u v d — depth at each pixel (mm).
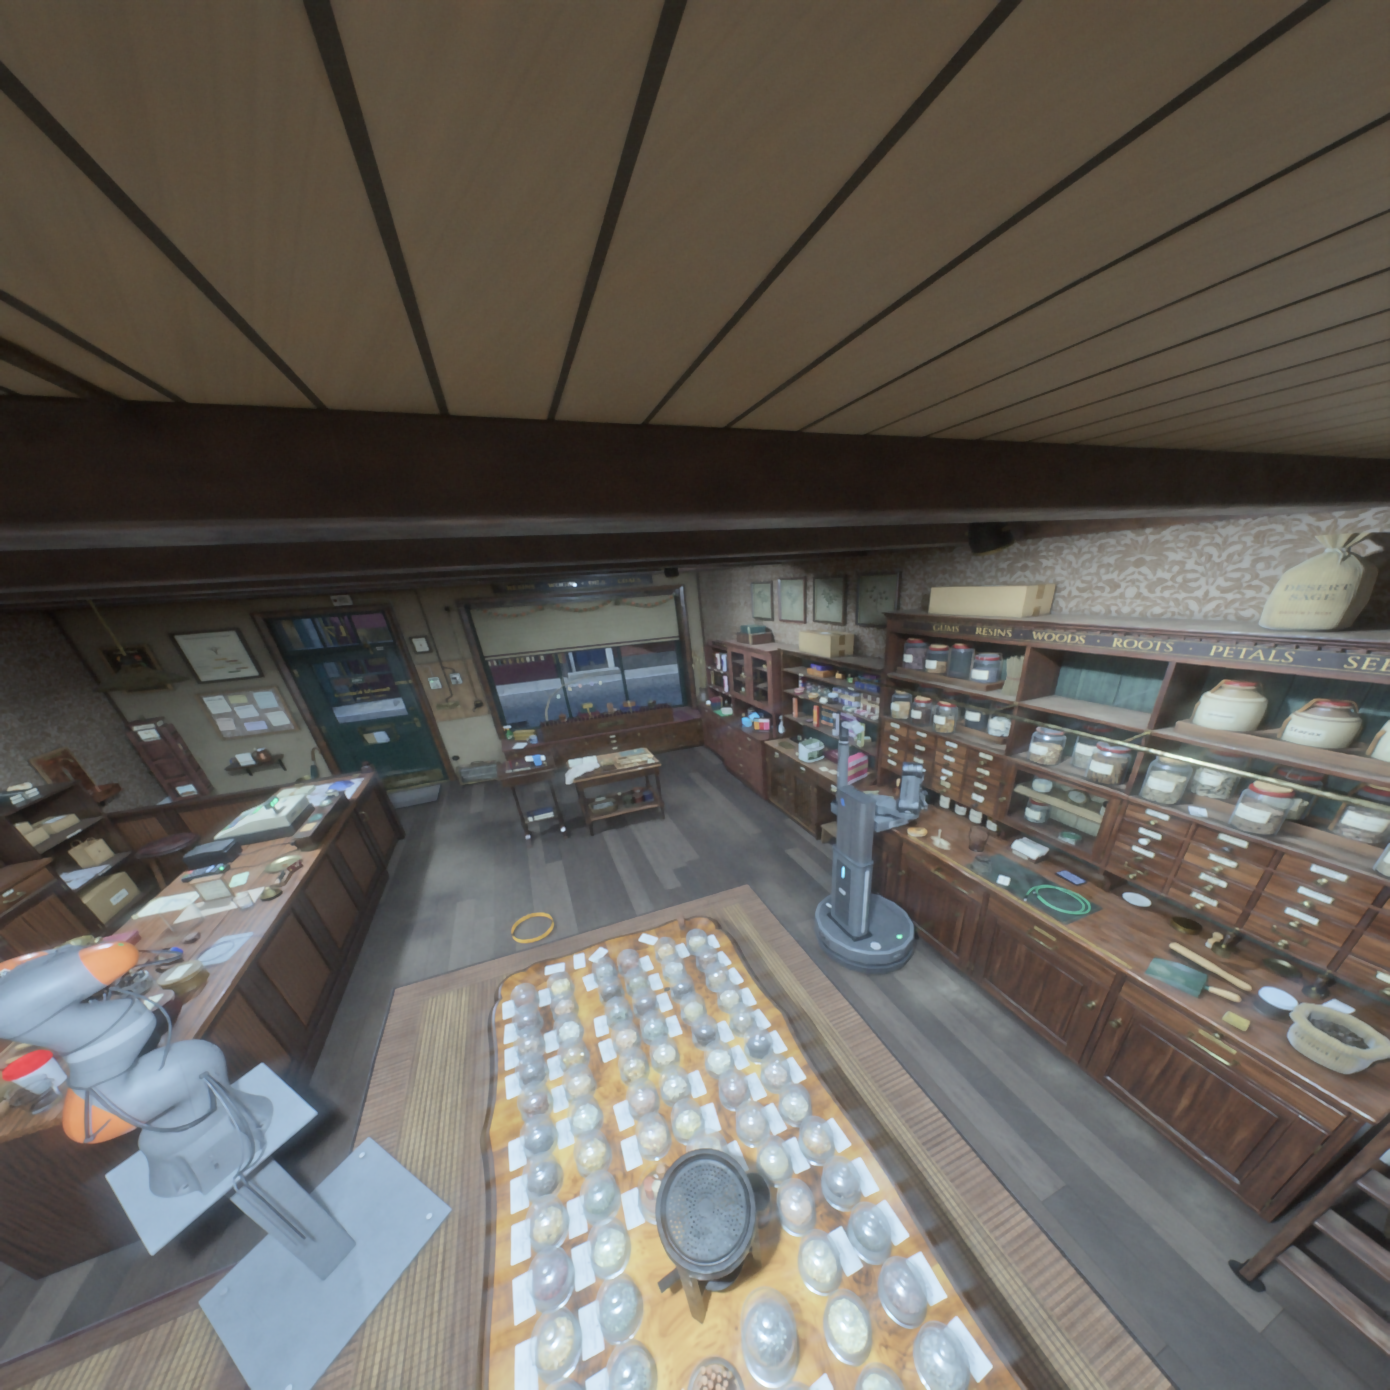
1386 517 1263
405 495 458
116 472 385
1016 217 237
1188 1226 1519
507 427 467
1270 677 1521
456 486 470
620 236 231
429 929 3088
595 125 175
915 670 2650
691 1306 966
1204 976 1589
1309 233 262
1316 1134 1310
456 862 3838
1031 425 612
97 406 369
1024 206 229
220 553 1158
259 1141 1235
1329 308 351
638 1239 1127
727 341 343
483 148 181
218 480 408
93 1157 1476
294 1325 1421
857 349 368
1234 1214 1539
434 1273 1518
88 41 140
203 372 339
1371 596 1319
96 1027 1044
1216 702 1517
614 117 172
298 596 4386
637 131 179
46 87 151
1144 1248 1477
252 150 176
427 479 459
